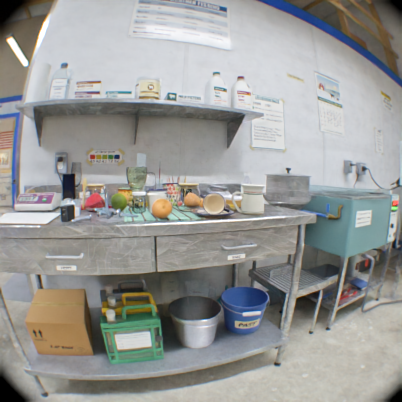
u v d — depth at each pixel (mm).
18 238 611
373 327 1299
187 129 1490
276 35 1664
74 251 689
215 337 1141
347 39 2000
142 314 939
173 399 868
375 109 2251
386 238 1550
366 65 2176
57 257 635
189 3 1370
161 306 1453
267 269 1616
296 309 1771
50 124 1175
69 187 1115
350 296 1516
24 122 1103
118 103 1094
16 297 1513
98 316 1237
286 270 1509
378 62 2276
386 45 2414
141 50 1317
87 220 765
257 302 1311
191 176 1530
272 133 1711
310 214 1007
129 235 740
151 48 1338
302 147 1833
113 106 1139
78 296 1080
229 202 1176
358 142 2125
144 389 917
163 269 803
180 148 1485
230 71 1552
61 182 1135
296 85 1769
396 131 2500
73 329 834
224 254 881
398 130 2529
